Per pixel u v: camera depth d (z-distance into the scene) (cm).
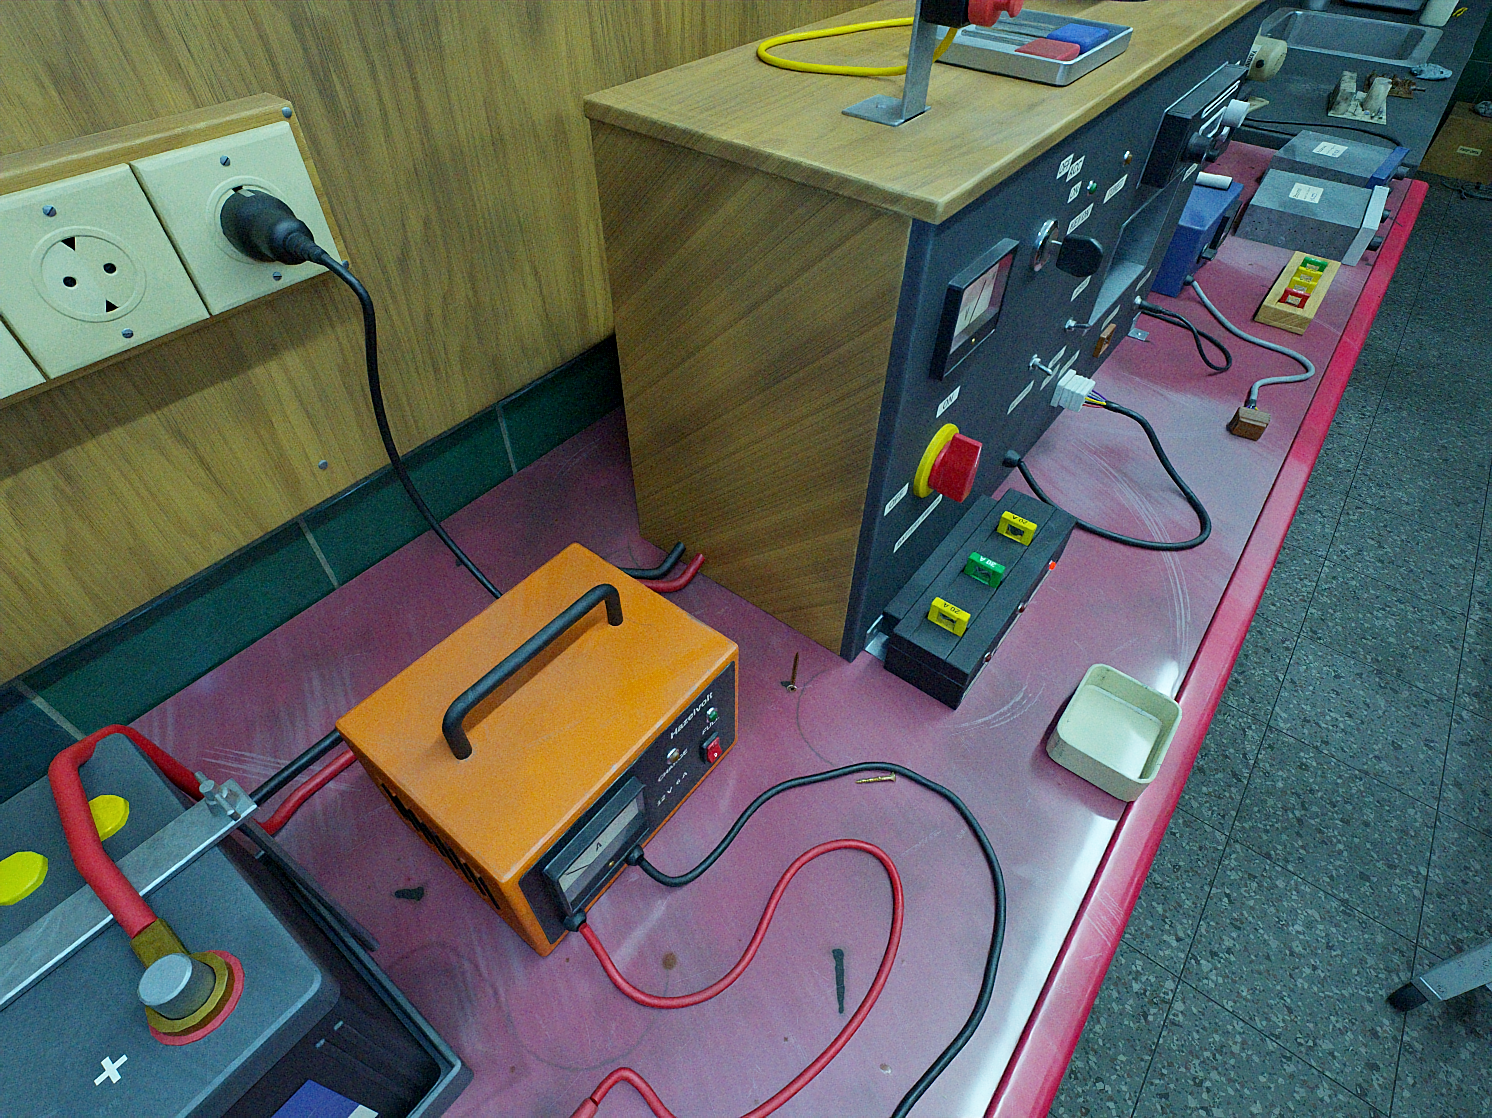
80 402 44.7
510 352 68.4
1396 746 154.6
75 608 49.5
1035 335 61.8
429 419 64.7
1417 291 288.9
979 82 48.4
